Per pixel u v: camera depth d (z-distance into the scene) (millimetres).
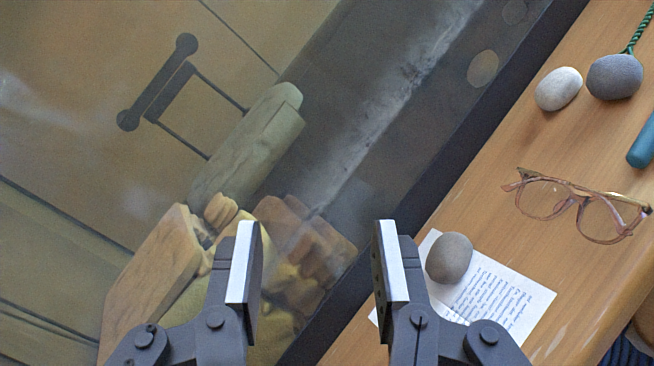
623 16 504
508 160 513
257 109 778
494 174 517
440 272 463
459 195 539
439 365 128
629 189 387
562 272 391
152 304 484
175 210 625
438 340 123
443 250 472
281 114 716
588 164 432
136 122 823
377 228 158
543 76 548
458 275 457
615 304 346
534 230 436
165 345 121
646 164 378
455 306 453
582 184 425
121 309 552
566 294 377
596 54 503
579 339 348
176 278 479
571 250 396
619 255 362
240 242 152
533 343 374
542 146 488
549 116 504
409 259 153
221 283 144
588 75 457
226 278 145
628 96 441
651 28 465
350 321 551
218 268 149
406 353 120
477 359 120
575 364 344
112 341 511
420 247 536
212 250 582
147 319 475
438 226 535
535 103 532
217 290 142
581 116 471
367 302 549
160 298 479
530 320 387
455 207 532
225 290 142
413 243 158
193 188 800
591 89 453
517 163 500
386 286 139
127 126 801
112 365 116
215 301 139
